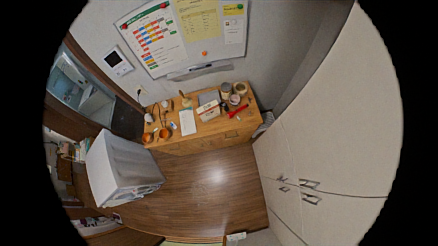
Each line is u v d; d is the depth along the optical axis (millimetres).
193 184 1370
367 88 100
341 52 141
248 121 772
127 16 227
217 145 1220
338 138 222
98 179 584
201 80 801
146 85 680
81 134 777
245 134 1021
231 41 532
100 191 543
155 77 634
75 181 1244
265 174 1053
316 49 539
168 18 330
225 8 346
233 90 829
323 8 257
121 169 752
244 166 1416
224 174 1398
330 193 239
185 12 329
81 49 180
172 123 789
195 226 1153
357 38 73
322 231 211
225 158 1467
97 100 1746
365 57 76
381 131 71
